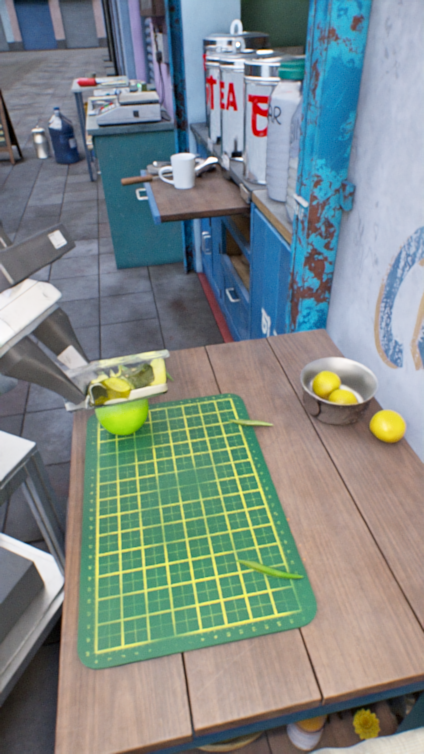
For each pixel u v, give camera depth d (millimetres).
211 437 655
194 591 481
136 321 2347
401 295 666
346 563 502
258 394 729
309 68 701
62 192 4167
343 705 490
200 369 787
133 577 495
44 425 1767
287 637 445
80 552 524
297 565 499
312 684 413
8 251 352
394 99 614
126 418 622
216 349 832
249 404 712
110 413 618
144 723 395
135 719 397
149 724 394
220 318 2335
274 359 801
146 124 2389
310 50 687
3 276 342
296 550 513
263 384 748
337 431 659
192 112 2245
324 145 731
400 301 671
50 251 405
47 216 3668
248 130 1354
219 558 509
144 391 428
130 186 2559
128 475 606
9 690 969
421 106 564
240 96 1511
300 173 794
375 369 774
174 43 2105
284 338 851
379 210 690
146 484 593
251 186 1401
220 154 1704
